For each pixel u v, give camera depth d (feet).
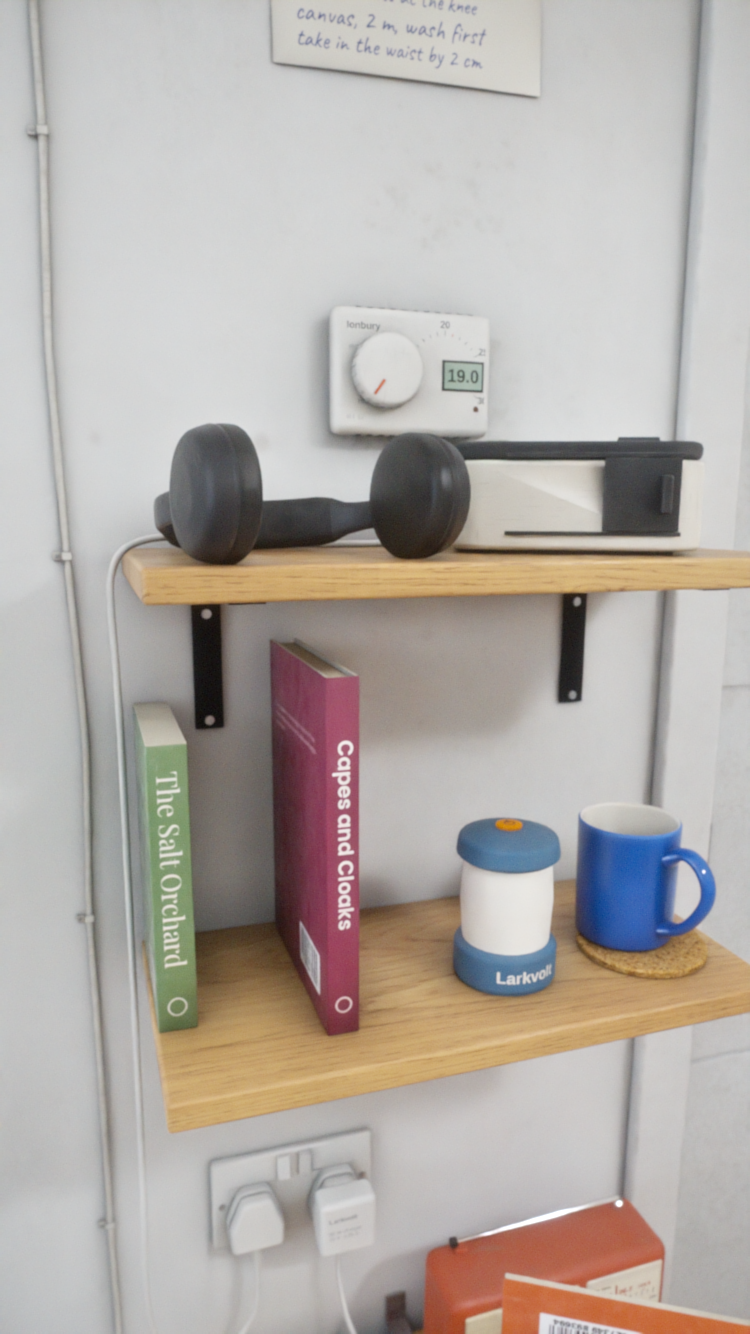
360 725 2.417
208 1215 2.553
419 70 2.135
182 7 1.961
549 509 1.891
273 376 2.173
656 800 2.735
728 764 2.849
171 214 2.034
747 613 2.762
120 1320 2.507
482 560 1.707
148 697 2.224
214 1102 1.707
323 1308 2.742
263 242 2.107
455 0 2.129
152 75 1.968
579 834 2.280
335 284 2.177
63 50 1.905
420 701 2.460
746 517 2.694
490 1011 2.002
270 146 2.072
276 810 2.294
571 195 2.326
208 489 1.435
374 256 2.195
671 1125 2.978
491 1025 1.948
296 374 2.188
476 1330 2.423
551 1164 2.921
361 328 2.141
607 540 1.887
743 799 2.895
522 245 2.309
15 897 2.213
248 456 1.452
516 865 1.996
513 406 2.382
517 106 2.238
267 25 2.022
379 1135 2.686
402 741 2.466
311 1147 2.585
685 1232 3.189
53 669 2.140
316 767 1.859
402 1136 2.713
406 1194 2.759
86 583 2.128
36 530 2.071
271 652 2.239
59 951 2.273
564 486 1.878
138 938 2.332
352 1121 2.646
